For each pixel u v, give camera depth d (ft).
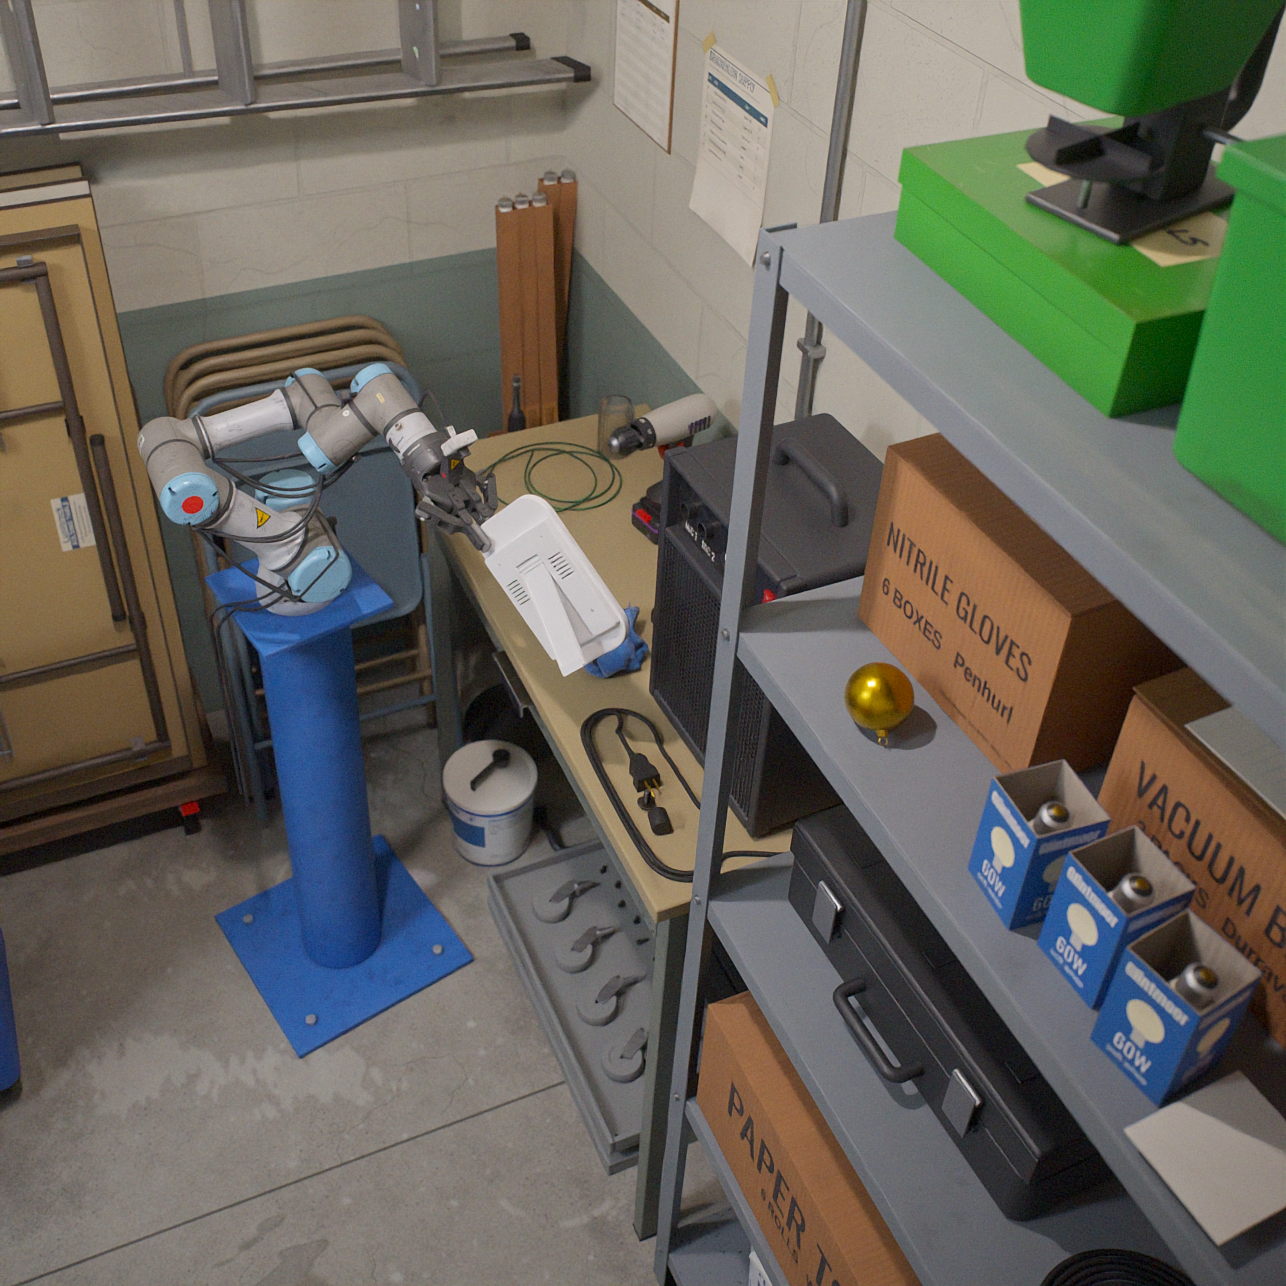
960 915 3.987
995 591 4.203
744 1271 7.383
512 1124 8.408
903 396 3.631
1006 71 5.245
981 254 3.723
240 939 9.324
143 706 9.539
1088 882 3.641
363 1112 8.452
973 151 3.937
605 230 9.091
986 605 4.260
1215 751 3.741
